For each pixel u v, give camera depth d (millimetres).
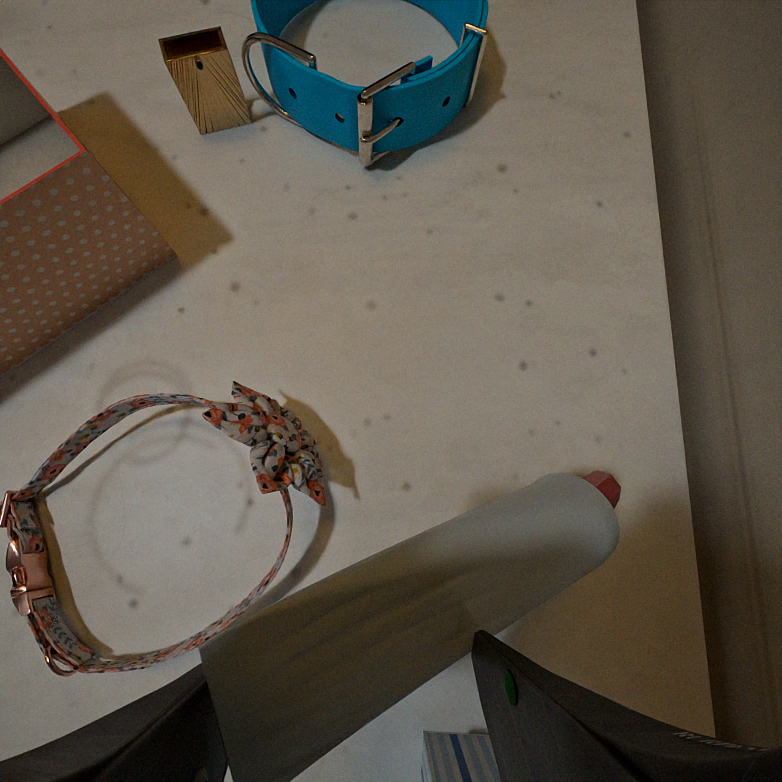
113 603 259
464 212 319
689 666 265
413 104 286
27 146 312
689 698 262
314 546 270
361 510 275
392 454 283
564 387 296
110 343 289
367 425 286
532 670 96
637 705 260
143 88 328
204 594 262
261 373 289
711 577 287
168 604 260
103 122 321
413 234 314
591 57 351
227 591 263
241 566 266
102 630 256
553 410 293
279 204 314
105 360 287
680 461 290
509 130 335
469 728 254
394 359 295
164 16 342
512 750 101
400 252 311
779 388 242
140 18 340
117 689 250
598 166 332
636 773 59
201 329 294
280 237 309
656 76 361
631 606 271
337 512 274
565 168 330
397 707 254
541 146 333
